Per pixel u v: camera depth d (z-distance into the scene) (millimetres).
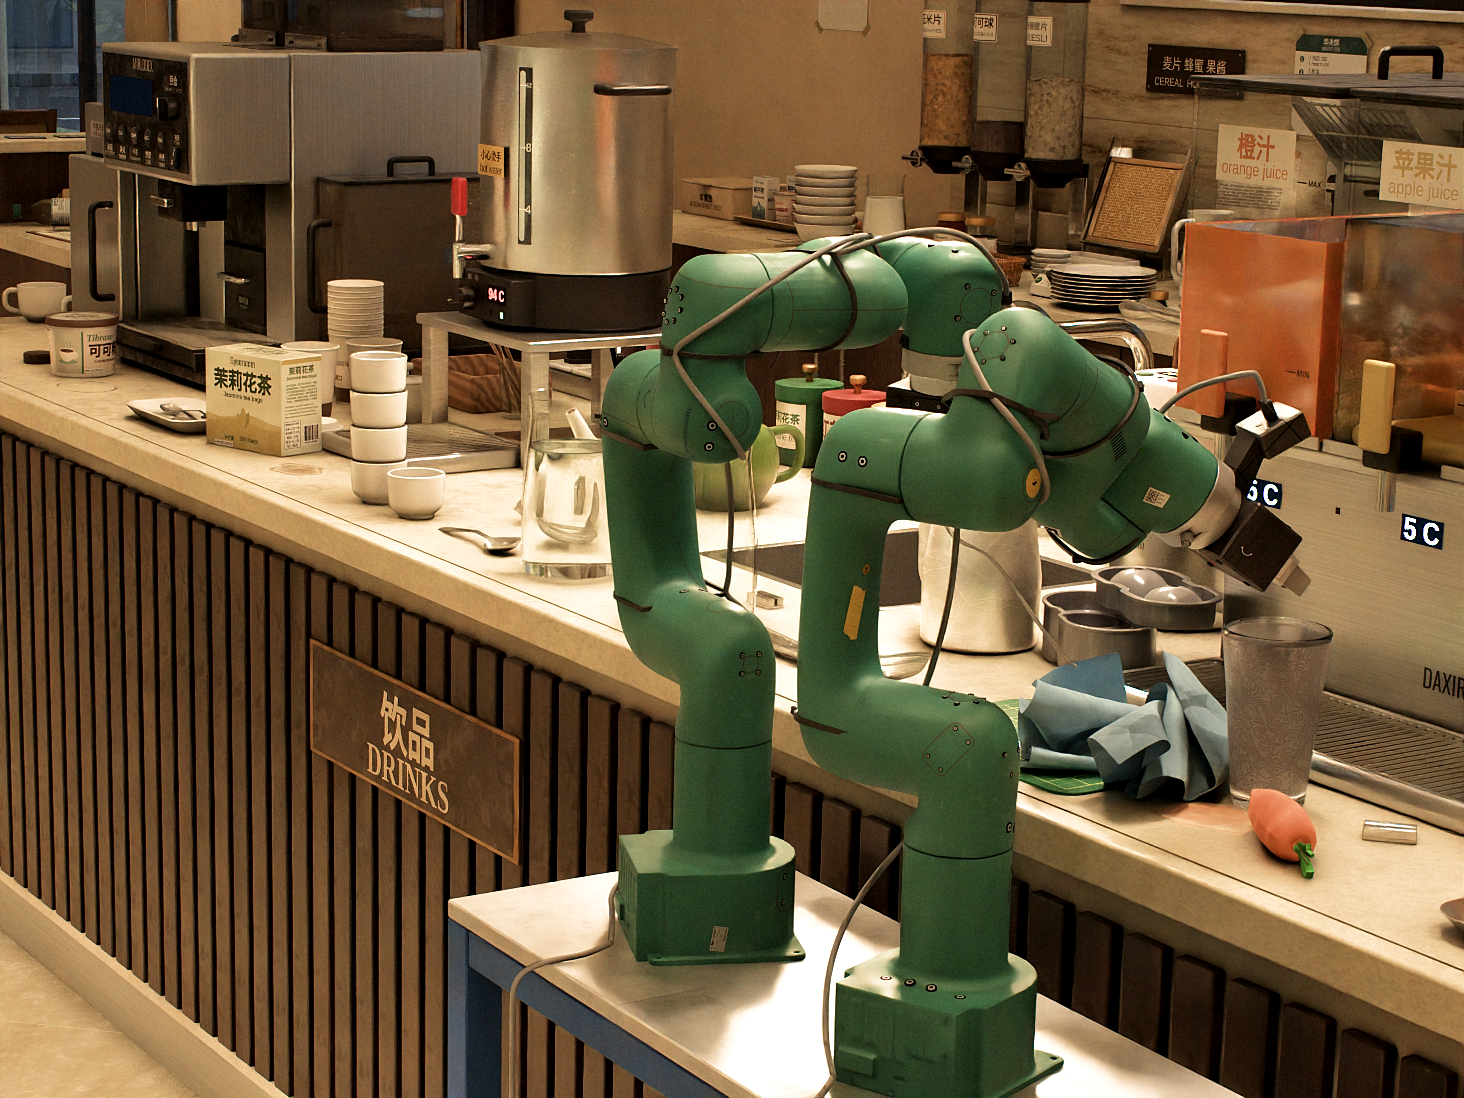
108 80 4643
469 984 2550
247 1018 3883
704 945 2417
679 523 2497
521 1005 3239
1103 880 2367
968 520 2113
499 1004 2569
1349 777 2500
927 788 2140
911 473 2122
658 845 2478
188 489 3869
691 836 2433
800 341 2382
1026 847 2447
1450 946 2136
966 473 2096
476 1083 2572
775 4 7587
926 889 2152
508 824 3211
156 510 4001
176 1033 4179
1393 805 2460
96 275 4795
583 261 3912
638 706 2993
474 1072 2569
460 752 3291
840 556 2177
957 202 7028
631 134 3901
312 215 4522
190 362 4492
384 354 3657
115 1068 4222
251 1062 3893
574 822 3097
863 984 2164
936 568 2964
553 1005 2415
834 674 2187
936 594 2966
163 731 4036
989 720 2132
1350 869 2307
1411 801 2442
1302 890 2254
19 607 4493
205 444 4028
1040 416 2099
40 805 4481
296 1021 3750
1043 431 2133
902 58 7157
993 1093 2145
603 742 3031
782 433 3710
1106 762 2485
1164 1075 2205
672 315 2346
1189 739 2491
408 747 3399
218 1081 4065
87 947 4407
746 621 2404
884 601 3558
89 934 4354
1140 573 2934
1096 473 2223
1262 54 6123
